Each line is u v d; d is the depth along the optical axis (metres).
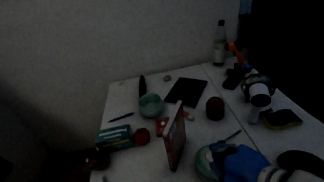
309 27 1.259
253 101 0.610
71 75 1.125
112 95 1.028
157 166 0.632
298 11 1.179
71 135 1.460
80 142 1.526
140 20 0.969
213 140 0.677
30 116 1.289
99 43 1.020
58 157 1.615
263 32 1.054
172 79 1.054
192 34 1.051
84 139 1.509
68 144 1.524
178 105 0.558
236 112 0.768
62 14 0.909
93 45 1.023
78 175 1.475
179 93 0.921
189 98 0.876
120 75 1.165
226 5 0.975
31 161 1.313
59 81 1.142
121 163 0.666
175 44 1.077
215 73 1.027
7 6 0.877
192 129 0.734
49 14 0.904
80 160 1.588
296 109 0.730
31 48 0.996
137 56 1.096
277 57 1.258
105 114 0.905
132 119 0.841
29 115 1.282
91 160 0.639
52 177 1.505
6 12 0.890
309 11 1.205
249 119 0.701
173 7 0.948
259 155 0.323
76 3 0.886
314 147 0.603
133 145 0.707
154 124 0.791
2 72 1.066
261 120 0.714
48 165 1.548
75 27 0.954
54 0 0.870
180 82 0.998
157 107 0.783
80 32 0.972
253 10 1.100
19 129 1.263
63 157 1.605
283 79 1.157
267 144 0.629
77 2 0.884
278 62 1.289
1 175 1.026
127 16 0.949
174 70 1.133
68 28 0.953
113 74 1.154
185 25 1.014
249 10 1.357
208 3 0.957
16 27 0.928
